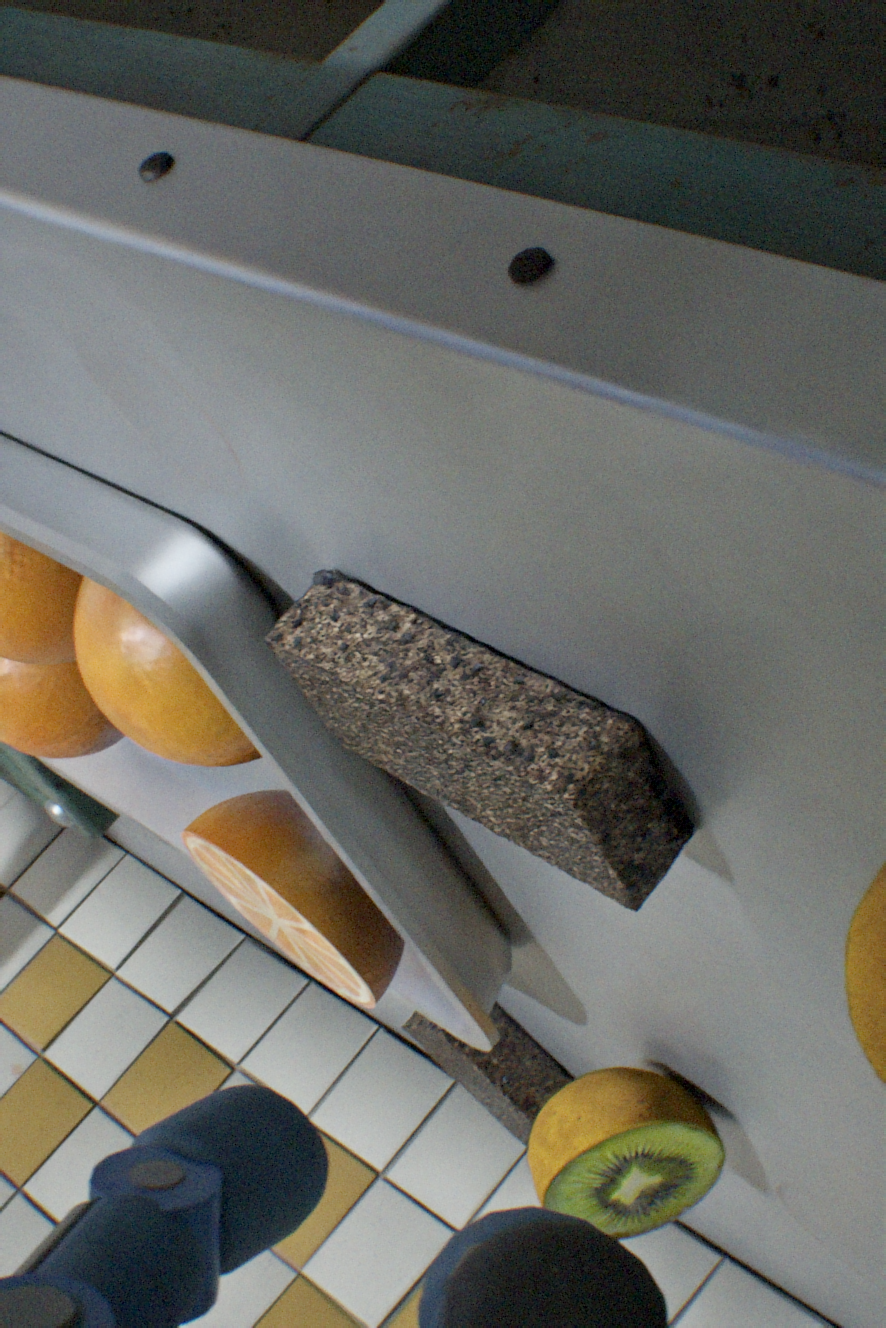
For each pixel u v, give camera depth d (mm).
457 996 613
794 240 385
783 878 440
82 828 940
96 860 1069
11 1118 980
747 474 318
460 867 621
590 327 341
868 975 364
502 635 446
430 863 603
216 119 506
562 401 343
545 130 443
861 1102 522
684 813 452
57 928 1052
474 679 450
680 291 337
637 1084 620
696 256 341
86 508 554
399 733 468
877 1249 626
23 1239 931
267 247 397
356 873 578
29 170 459
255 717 534
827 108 587
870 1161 558
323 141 478
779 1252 724
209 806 758
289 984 963
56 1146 960
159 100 525
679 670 394
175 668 553
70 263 456
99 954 1025
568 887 557
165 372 468
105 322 470
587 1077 629
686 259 342
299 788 551
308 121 484
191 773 769
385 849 588
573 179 427
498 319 352
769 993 507
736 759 408
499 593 429
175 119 446
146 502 557
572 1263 170
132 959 1015
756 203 396
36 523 545
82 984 1019
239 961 986
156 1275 246
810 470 304
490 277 361
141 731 569
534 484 376
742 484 322
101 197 437
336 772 568
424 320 362
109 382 501
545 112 447
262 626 539
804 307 322
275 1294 859
